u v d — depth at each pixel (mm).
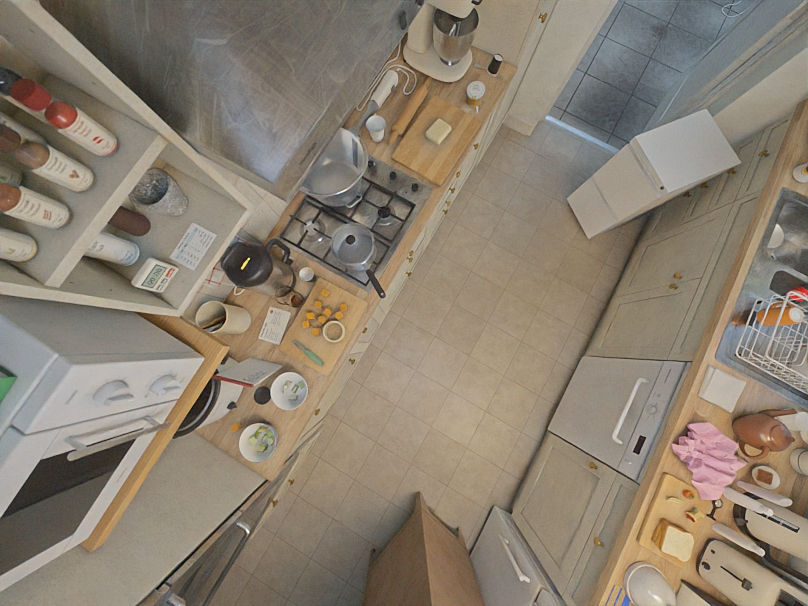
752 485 1020
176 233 657
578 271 2115
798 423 1023
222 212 664
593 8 1427
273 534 1869
